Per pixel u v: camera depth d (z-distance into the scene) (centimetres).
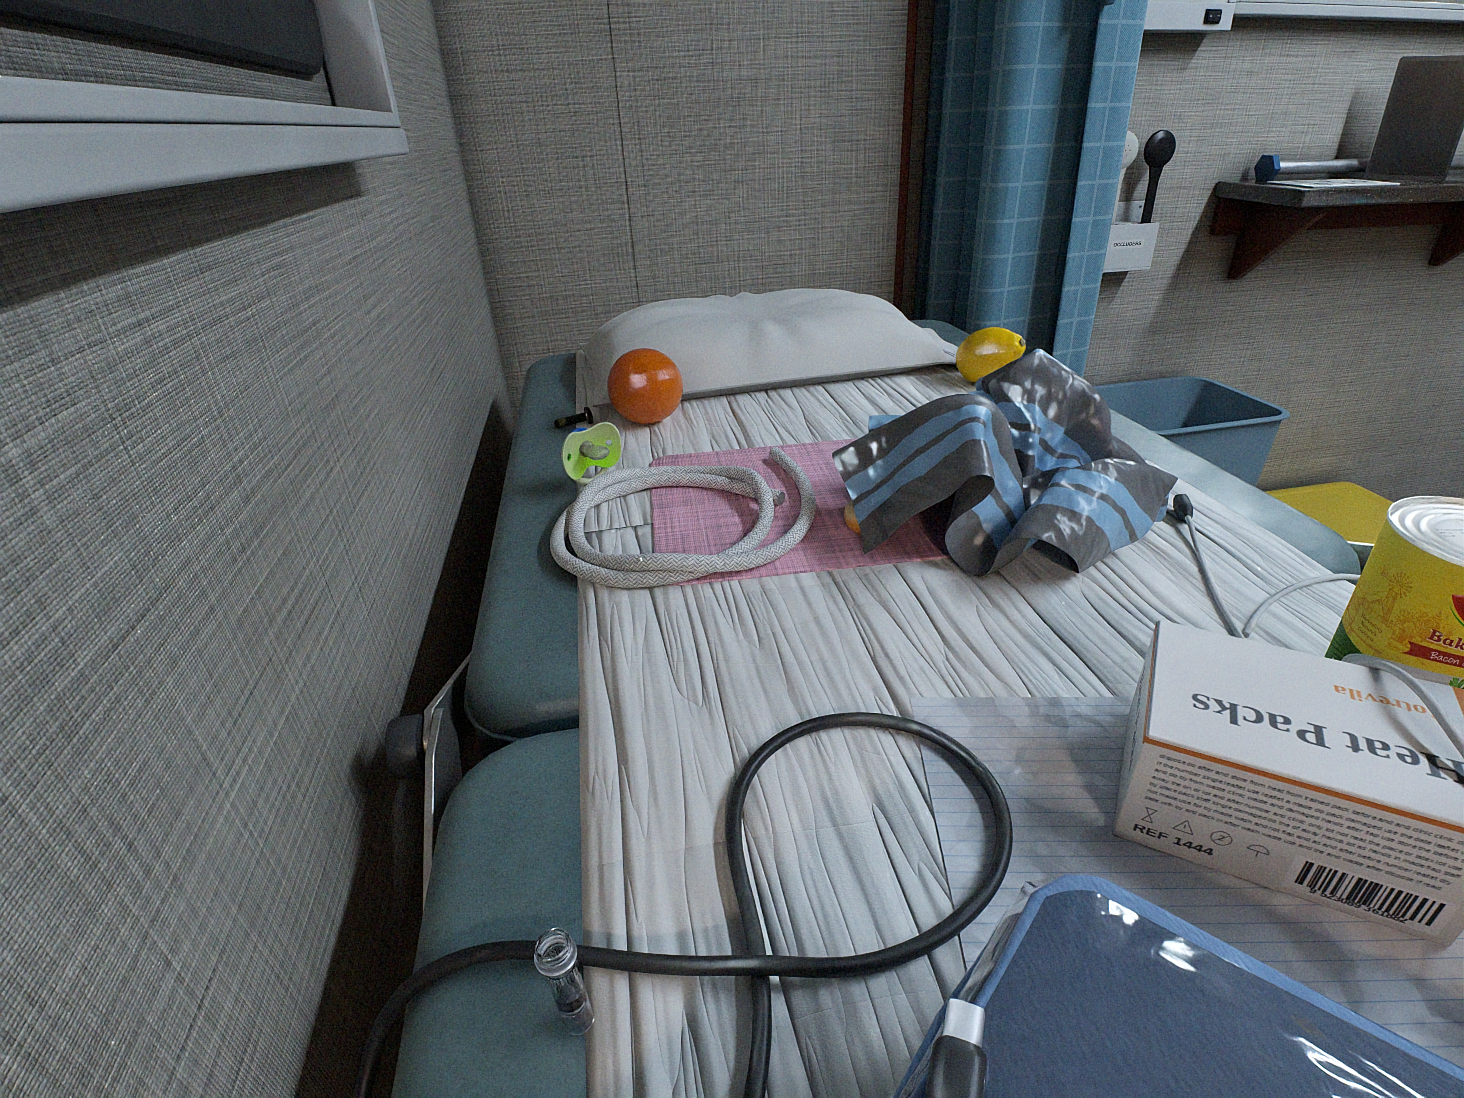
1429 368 171.0
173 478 27.2
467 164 105.8
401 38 75.1
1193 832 28.8
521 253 113.2
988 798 33.0
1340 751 26.5
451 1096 23.8
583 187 110.3
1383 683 29.5
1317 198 121.9
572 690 42.4
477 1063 24.7
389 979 40.5
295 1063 29.5
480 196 108.2
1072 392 54.9
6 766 18.1
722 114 108.9
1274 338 158.4
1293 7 120.9
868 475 53.4
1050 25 96.5
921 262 133.4
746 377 82.3
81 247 23.5
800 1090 23.3
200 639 27.6
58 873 19.3
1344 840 25.8
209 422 30.3
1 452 19.3
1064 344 116.3
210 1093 23.9
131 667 23.5
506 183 108.0
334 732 38.4
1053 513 45.6
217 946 25.7
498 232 111.1
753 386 83.2
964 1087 16.4
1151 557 49.9
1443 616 30.8
